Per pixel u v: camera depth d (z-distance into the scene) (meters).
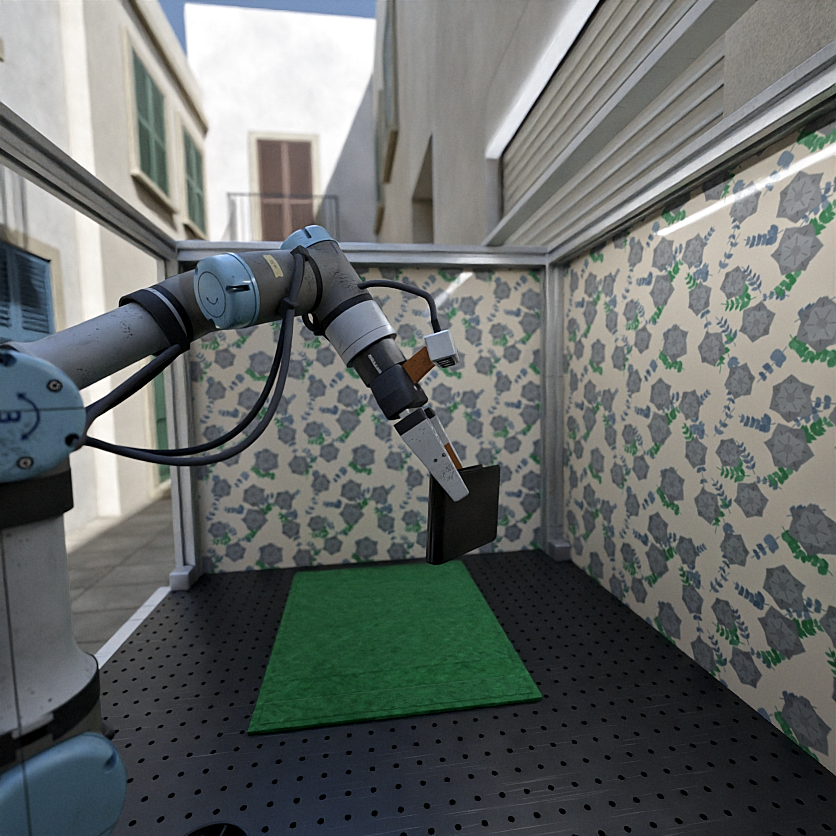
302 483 1.007
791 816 0.417
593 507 0.915
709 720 0.536
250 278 0.371
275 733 0.531
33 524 0.270
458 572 0.958
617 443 0.823
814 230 0.461
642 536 0.759
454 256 0.984
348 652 0.681
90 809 0.278
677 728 0.527
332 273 0.443
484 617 0.773
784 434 0.501
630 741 0.507
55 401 0.264
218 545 0.993
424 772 0.473
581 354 0.943
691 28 0.384
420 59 3.242
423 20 3.074
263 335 0.974
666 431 0.692
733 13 0.369
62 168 0.565
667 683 0.602
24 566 0.267
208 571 0.995
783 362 0.499
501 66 1.608
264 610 0.823
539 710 0.558
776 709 0.522
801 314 0.477
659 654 0.665
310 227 0.452
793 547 0.495
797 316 0.482
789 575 0.500
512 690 0.589
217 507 0.987
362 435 1.017
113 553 3.659
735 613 0.575
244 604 0.851
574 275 0.961
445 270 1.014
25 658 0.268
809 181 0.465
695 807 0.428
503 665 0.642
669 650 0.674
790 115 0.447
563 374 1.027
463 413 1.044
